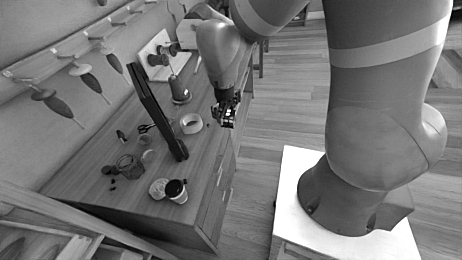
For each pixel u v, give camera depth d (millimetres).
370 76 321
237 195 1511
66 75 919
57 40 882
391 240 616
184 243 1227
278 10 369
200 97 1150
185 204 718
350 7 274
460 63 2202
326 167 572
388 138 335
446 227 1267
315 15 3470
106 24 1044
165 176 810
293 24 3421
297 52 2857
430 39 287
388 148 340
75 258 596
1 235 692
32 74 781
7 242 673
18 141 795
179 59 1471
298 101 2148
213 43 513
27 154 823
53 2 868
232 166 1438
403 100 318
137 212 726
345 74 346
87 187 829
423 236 1244
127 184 810
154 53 1331
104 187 816
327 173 564
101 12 1059
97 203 773
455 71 2133
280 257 1049
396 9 263
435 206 1341
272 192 1493
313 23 3413
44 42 842
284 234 648
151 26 1421
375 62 308
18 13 775
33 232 680
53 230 604
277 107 2128
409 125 328
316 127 1869
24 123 804
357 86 338
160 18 1513
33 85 739
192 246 1242
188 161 845
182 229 880
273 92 2313
